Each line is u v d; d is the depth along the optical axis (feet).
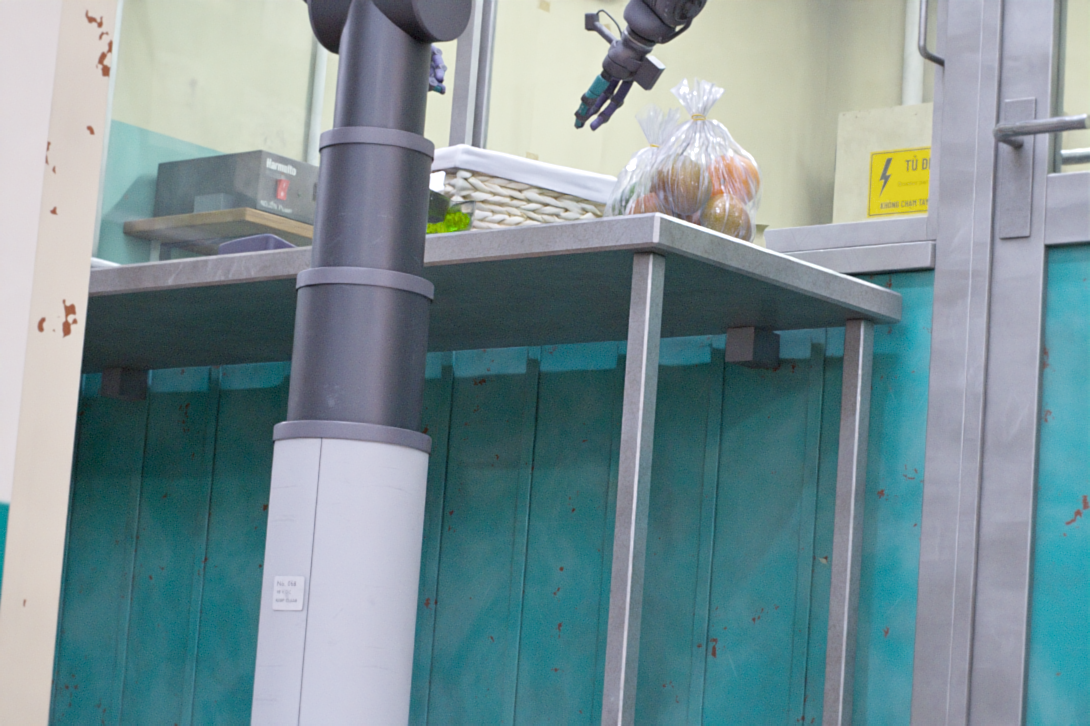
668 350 11.695
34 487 3.115
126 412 13.717
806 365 11.249
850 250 11.157
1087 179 10.609
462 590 12.186
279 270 10.942
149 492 13.523
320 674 8.989
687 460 11.543
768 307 10.796
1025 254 10.728
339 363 9.174
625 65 10.208
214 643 13.082
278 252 10.962
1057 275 10.671
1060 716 10.359
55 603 3.130
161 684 13.261
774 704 11.082
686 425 11.575
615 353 11.868
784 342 11.334
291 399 9.286
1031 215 10.739
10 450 3.090
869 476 10.978
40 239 3.137
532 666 11.876
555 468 11.971
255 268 11.028
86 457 13.849
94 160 3.201
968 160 10.917
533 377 12.111
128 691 13.395
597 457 11.839
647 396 9.847
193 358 13.100
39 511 3.119
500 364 12.258
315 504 9.082
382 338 9.199
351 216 9.282
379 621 9.060
